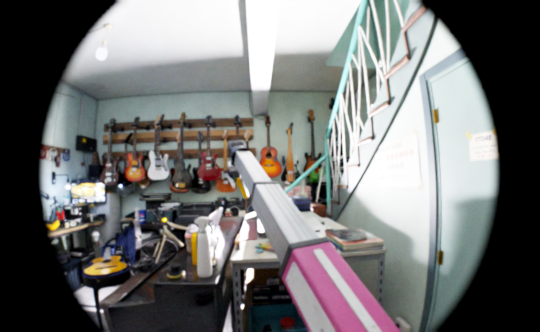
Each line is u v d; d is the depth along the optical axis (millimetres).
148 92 3155
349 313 302
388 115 1222
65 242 2410
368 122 1468
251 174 684
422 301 931
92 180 2792
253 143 3309
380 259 970
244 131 3289
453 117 771
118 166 3068
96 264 1593
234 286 927
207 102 3295
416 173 1025
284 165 3196
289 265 417
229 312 1740
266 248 1031
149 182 3083
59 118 2357
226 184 3108
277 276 1469
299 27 1887
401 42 1026
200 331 711
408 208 1094
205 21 1752
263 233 1258
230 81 2987
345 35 2636
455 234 770
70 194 2612
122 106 3213
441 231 856
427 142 930
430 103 896
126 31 1724
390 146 1249
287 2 1571
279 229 475
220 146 3278
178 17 1662
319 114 3389
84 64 2097
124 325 693
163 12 1573
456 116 755
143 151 3115
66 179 2542
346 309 307
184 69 2573
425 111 928
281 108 3358
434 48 819
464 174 731
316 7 1623
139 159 2897
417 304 966
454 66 719
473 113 664
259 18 1265
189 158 3219
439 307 800
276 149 3124
